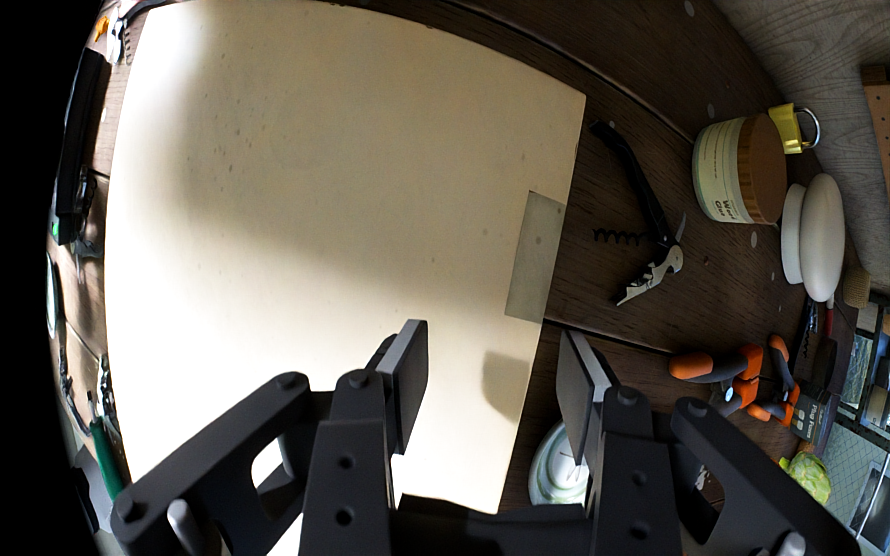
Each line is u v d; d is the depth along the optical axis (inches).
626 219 9.14
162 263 3.93
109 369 4.92
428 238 5.40
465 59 5.11
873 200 10.70
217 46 3.73
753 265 11.23
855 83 6.32
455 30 7.21
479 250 5.65
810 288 10.21
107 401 4.75
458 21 7.19
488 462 6.27
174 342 4.19
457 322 5.72
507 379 6.11
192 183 4.00
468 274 5.65
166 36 3.12
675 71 9.01
